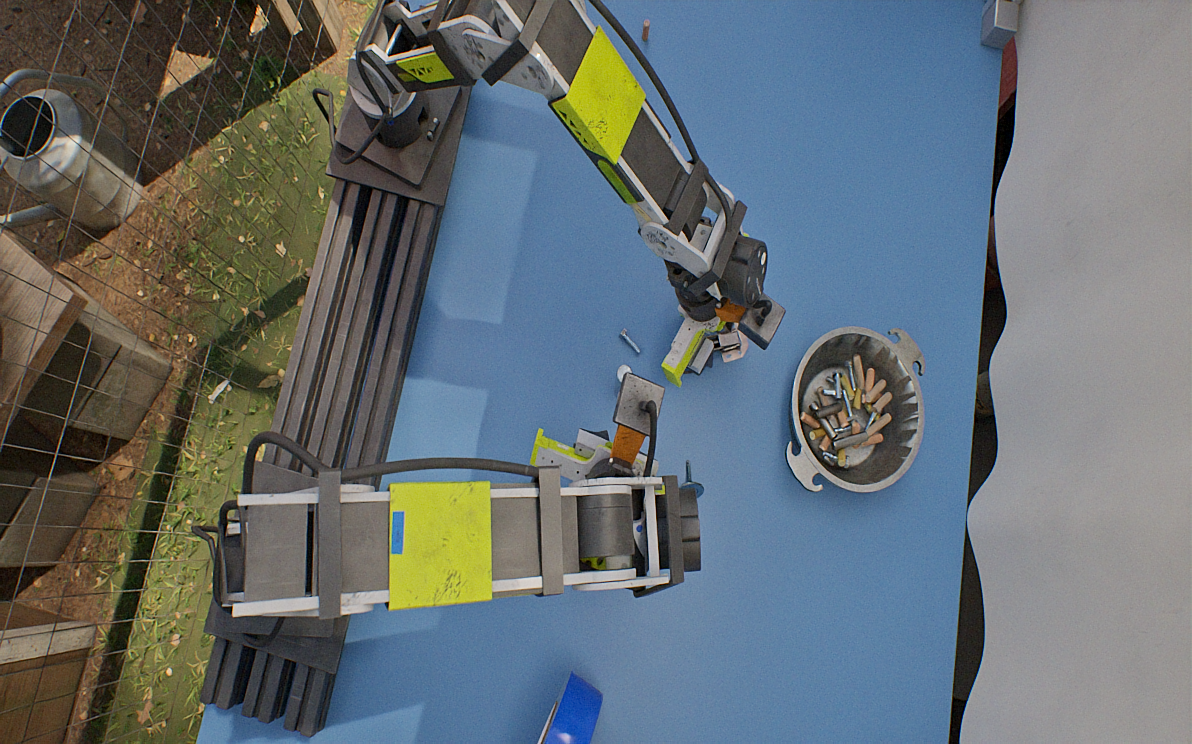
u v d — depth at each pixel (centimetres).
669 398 87.8
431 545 43.2
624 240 91.7
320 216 168.4
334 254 87.4
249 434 158.8
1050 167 81.5
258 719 77.4
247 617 77.4
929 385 87.8
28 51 177.7
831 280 90.5
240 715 81.4
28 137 156.7
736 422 87.2
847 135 94.2
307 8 162.6
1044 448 76.6
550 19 53.9
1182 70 64.1
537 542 46.8
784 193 92.8
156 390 159.3
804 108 95.0
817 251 91.2
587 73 56.4
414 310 87.5
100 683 149.4
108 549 154.0
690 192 64.4
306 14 164.8
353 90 81.7
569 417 87.5
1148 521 58.0
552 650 82.4
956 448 86.3
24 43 178.1
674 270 72.1
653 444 57.7
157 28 178.6
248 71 175.8
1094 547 64.1
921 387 87.8
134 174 167.3
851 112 94.8
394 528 42.3
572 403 87.8
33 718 137.5
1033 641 73.5
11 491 134.1
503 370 88.7
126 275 166.4
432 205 88.5
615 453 61.7
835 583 83.5
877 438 84.4
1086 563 65.3
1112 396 66.5
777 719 80.8
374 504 42.4
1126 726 59.0
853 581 83.5
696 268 67.0
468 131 94.8
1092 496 64.8
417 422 87.5
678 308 81.1
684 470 86.1
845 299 90.0
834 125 94.5
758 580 83.6
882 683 81.4
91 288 165.9
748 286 67.7
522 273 91.0
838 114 94.8
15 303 120.8
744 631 82.6
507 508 46.3
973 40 96.7
